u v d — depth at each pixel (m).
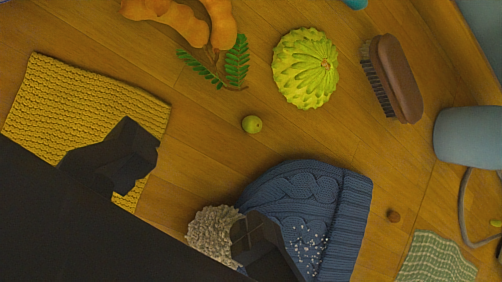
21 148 0.052
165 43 0.300
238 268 0.338
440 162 0.593
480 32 0.516
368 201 0.430
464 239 0.680
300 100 0.376
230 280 0.074
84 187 0.059
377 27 0.461
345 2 0.397
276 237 0.130
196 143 0.326
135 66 0.287
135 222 0.063
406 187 0.534
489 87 0.600
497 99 0.622
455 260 0.675
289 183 0.365
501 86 0.613
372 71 0.453
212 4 0.297
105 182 0.073
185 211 0.325
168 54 0.302
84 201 0.055
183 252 0.068
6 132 0.232
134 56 0.286
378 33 0.463
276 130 0.377
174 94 0.309
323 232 0.400
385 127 0.487
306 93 0.364
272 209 0.352
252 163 0.363
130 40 0.282
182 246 0.070
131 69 0.285
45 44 0.245
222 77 0.335
